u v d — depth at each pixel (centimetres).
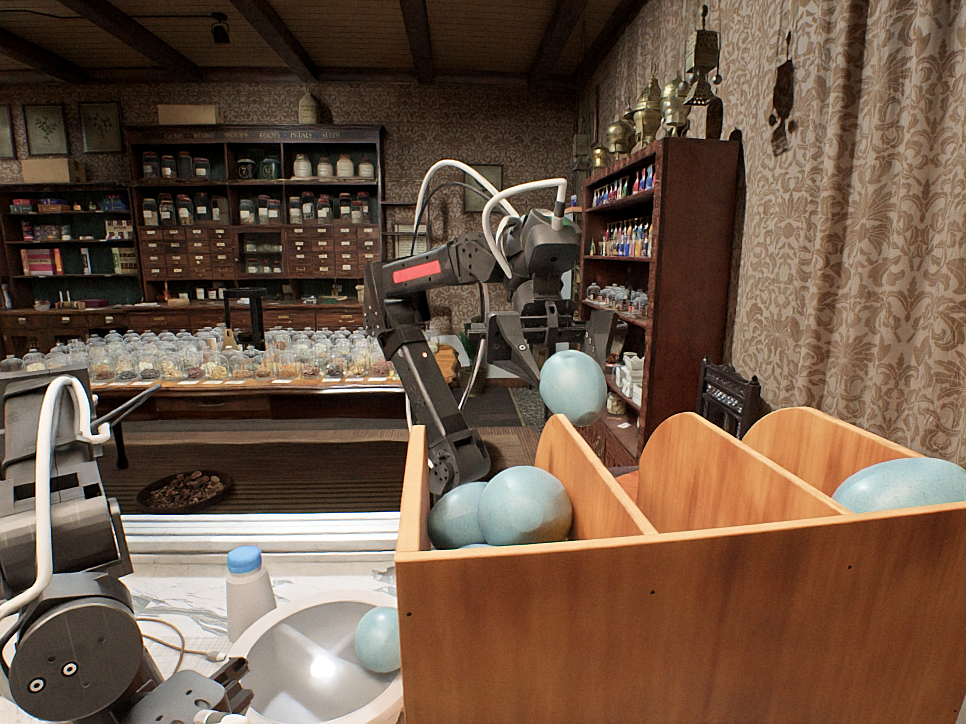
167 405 206.0
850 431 32.1
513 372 48.2
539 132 443.9
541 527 26.7
